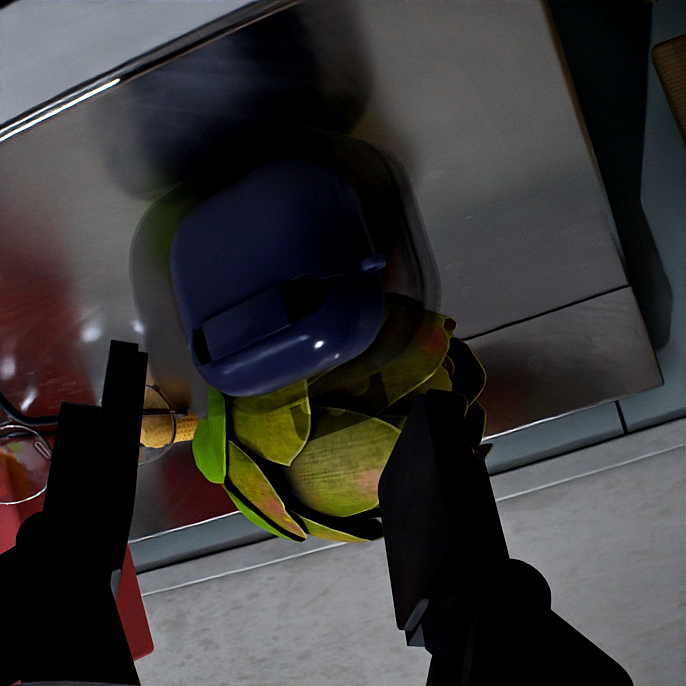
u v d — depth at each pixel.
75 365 0.366
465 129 0.240
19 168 0.192
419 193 0.280
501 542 0.169
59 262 0.252
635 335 0.527
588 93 0.571
